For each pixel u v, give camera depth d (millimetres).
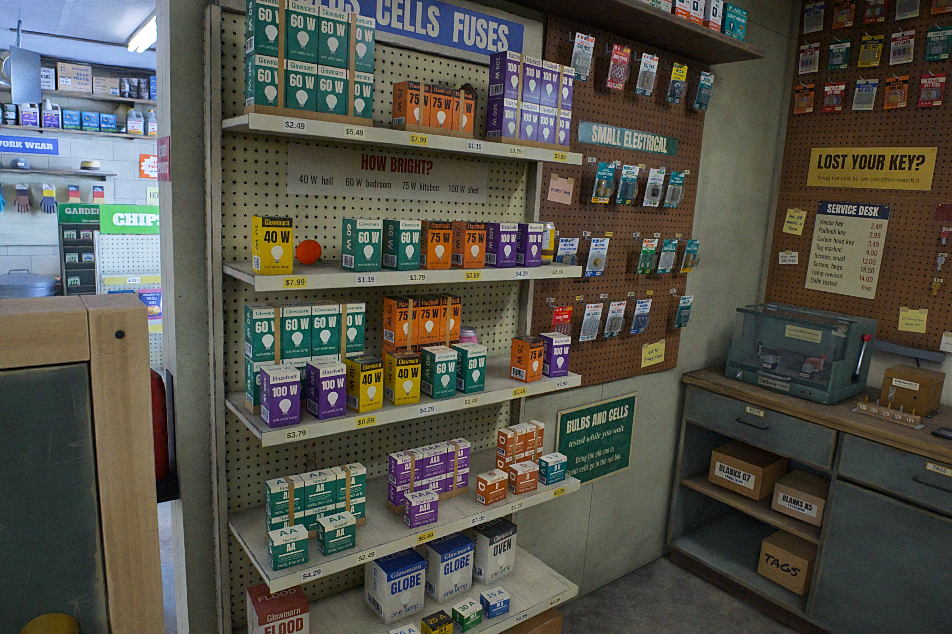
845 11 2572
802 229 2814
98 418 674
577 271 1792
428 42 1642
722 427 2559
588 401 2368
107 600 720
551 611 1935
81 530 684
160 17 1370
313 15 1271
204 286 1444
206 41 1325
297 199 1521
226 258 1443
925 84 2367
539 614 1917
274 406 1288
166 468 1502
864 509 2128
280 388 1289
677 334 2624
